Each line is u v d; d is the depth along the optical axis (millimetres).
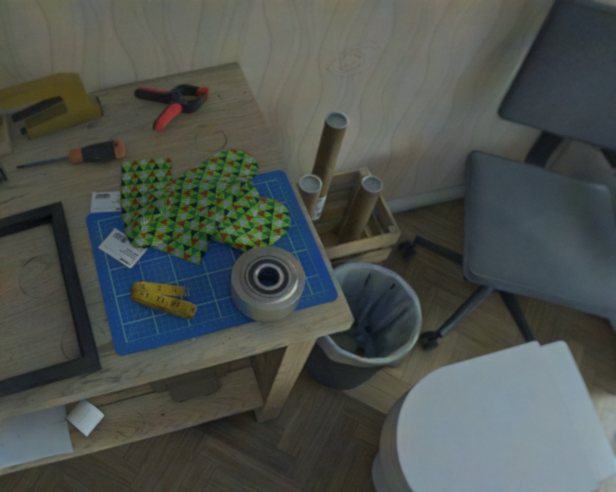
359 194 1321
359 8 1014
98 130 1004
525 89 1198
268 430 1543
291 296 807
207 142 987
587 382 1573
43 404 811
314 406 1568
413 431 1080
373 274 1405
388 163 1563
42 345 836
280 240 899
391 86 1255
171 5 914
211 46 1024
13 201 944
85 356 807
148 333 838
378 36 1095
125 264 885
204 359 824
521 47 1213
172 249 890
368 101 1288
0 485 1490
